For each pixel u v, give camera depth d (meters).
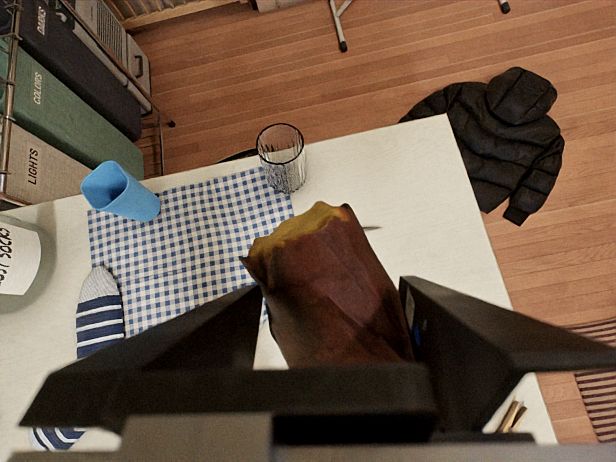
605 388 1.141
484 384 0.065
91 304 0.495
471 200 0.488
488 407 0.064
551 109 1.432
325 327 0.136
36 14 0.917
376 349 0.132
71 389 0.059
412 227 0.488
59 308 0.522
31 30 0.890
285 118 1.580
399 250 0.482
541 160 1.336
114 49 1.405
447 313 0.084
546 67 1.485
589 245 1.273
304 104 1.587
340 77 1.601
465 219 0.482
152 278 0.516
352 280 0.140
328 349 0.136
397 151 0.522
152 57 1.775
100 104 1.149
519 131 1.372
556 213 1.318
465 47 1.561
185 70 1.726
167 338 0.078
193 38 1.775
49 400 0.059
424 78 1.545
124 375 0.055
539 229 1.310
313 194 0.520
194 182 0.551
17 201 0.712
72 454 0.052
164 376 0.054
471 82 1.481
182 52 1.759
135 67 1.562
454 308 0.085
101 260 0.534
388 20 1.653
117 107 1.231
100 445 0.462
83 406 0.057
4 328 0.525
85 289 0.506
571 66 1.472
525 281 1.268
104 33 1.350
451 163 0.506
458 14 1.613
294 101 1.598
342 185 0.518
